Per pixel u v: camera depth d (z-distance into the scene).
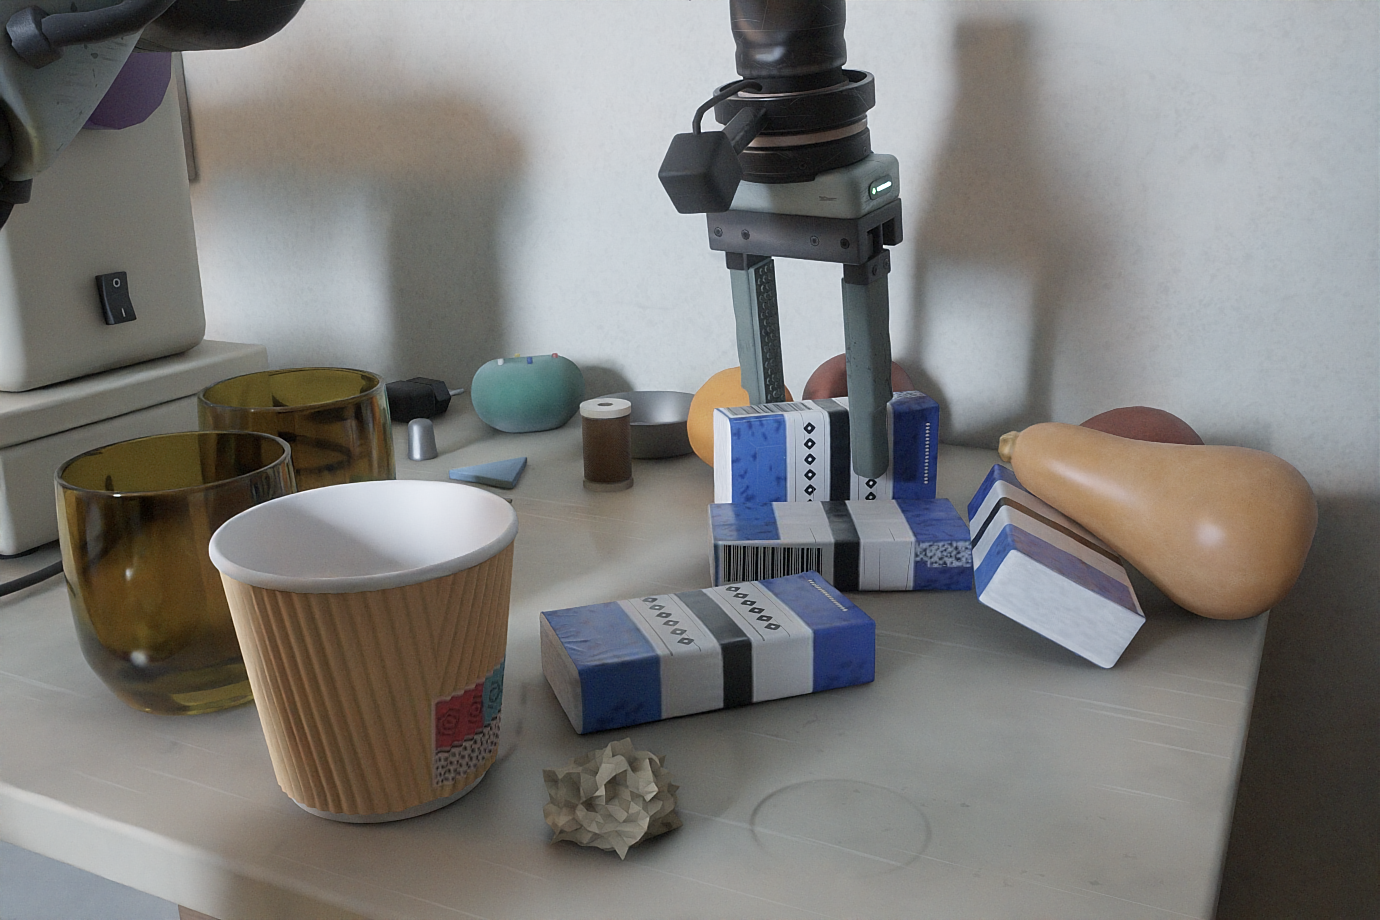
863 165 0.550
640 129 0.799
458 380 0.913
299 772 0.378
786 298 0.785
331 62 0.890
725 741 0.425
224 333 1.003
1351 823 0.715
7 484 0.575
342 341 0.951
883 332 0.588
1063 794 0.390
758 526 0.552
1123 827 0.373
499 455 0.750
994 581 0.469
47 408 0.589
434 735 0.376
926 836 0.370
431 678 0.368
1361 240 0.639
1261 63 0.639
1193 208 0.670
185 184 0.665
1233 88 0.647
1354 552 0.678
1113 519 0.510
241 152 0.948
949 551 0.537
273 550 0.410
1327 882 0.730
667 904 0.342
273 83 0.918
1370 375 0.653
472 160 0.860
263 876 0.359
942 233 0.732
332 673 0.360
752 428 0.609
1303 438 0.675
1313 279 0.654
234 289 0.986
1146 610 0.521
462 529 0.424
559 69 0.813
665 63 0.780
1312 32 0.626
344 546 0.428
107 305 0.623
